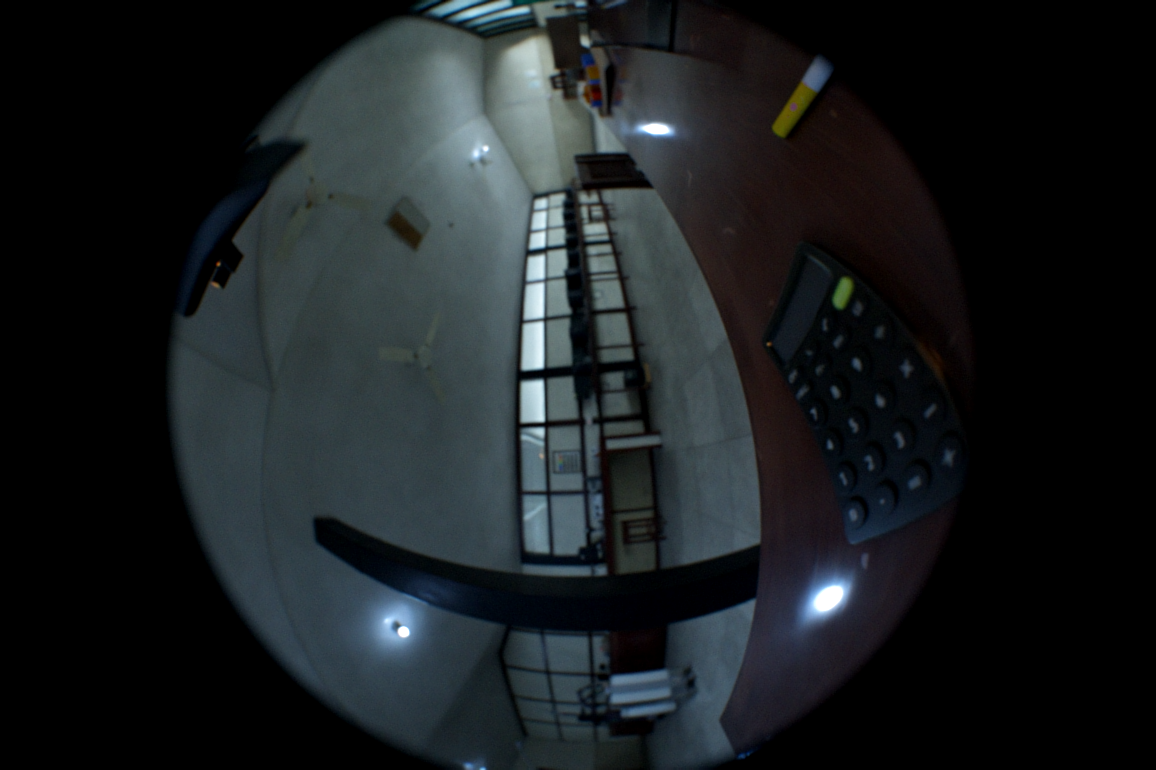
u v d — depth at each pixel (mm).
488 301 3714
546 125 4200
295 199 545
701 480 1728
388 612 1028
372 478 1476
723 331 1290
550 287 4962
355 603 805
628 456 3604
